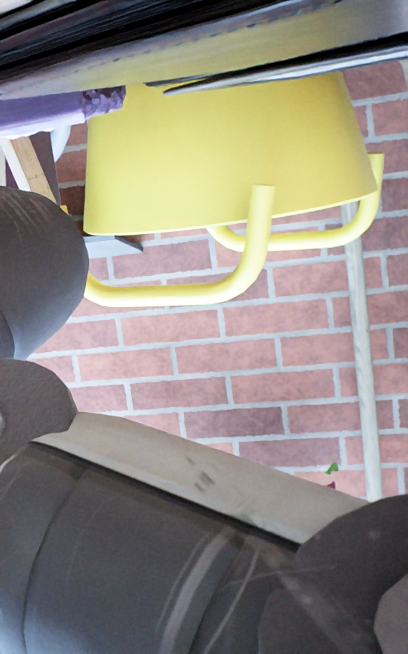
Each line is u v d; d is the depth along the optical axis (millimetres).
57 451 58
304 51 204
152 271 2039
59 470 57
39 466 58
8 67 191
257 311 1984
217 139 415
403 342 1899
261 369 2011
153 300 436
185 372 2069
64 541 53
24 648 56
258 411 2035
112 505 53
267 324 1983
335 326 1937
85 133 2015
